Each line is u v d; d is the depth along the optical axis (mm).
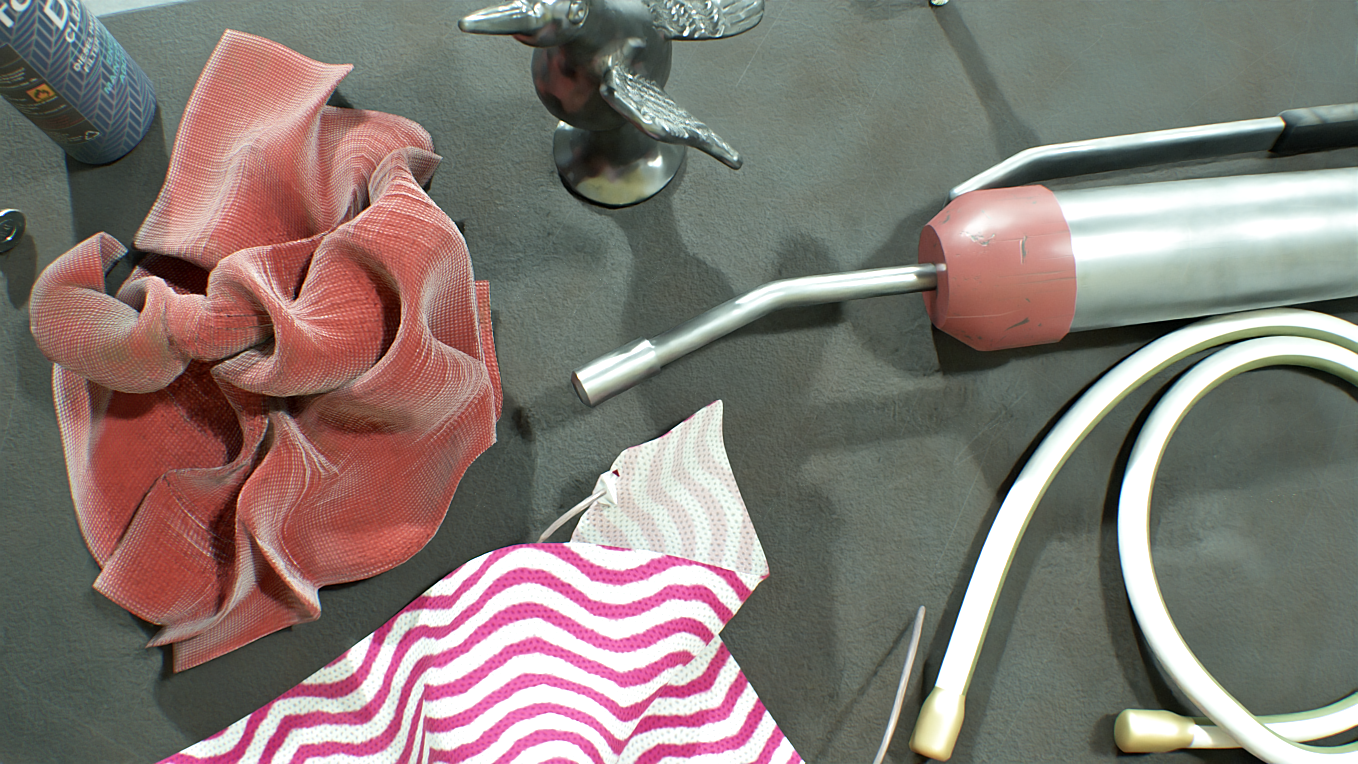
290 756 397
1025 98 468
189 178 447
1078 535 426
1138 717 394
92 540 405
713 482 424
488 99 461
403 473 414
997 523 416
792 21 473
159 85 460
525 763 341
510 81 463
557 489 425
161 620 383
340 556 395
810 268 447
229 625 392
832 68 468
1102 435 435
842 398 436
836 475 429
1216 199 401
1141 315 408
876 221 453
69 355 374
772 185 455
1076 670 413
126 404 416
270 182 419
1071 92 470
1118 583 421
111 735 396
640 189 447
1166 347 431
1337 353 432
